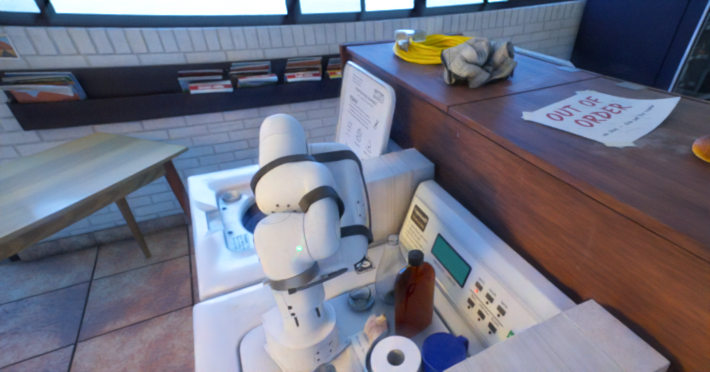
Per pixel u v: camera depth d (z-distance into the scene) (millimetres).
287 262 572
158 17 2208
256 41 2375
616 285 669
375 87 1185
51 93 2058
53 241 2437
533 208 797
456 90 1056
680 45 2797
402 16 2736
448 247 947
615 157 718
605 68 3279
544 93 1029
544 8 3202
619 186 633
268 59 2431
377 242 1137
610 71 3248
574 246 727
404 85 1131
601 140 777
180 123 2410
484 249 854
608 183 641
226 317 907
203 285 991
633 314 657
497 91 1047
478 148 916
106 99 2151
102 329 2023
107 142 1973
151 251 2497
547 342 609
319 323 773
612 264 665
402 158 1124
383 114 1148
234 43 2333
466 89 1063
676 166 689
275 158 644
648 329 641
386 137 1134
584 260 715
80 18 2083
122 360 1879
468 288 883
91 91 2157
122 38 2122
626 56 3115
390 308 923
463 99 994
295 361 768
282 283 582
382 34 2689
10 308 2155
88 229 2491
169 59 2241
